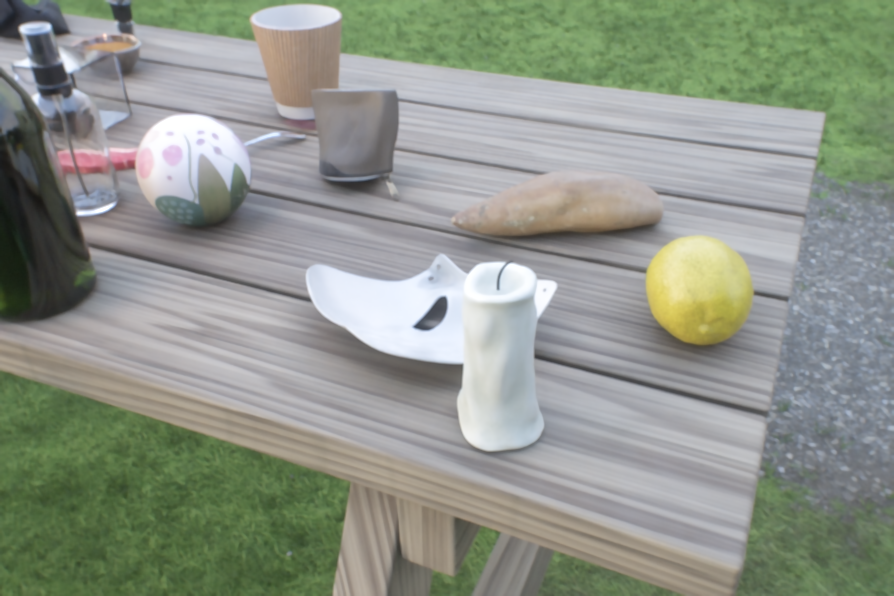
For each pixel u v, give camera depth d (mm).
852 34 3672
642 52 3548
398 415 547
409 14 4110
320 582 1325
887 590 1306
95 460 1562
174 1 4341
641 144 913
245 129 965
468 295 470
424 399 560
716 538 460
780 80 3219
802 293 1993
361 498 596
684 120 967
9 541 1409
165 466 1544
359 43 3726
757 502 1452
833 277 2050
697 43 3631
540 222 724
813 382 1719
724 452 515
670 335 618
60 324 640
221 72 1143
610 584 1314
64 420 1656
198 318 644
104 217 787
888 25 3764
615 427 534
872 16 3887
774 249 720
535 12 4102
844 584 1314
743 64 3386
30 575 1351
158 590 1308
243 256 724
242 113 1007
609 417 542
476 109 1012
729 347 605
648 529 465
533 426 520
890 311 1926
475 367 495
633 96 1036
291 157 898
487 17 4045
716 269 569
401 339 602
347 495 1475
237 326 634
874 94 3069
